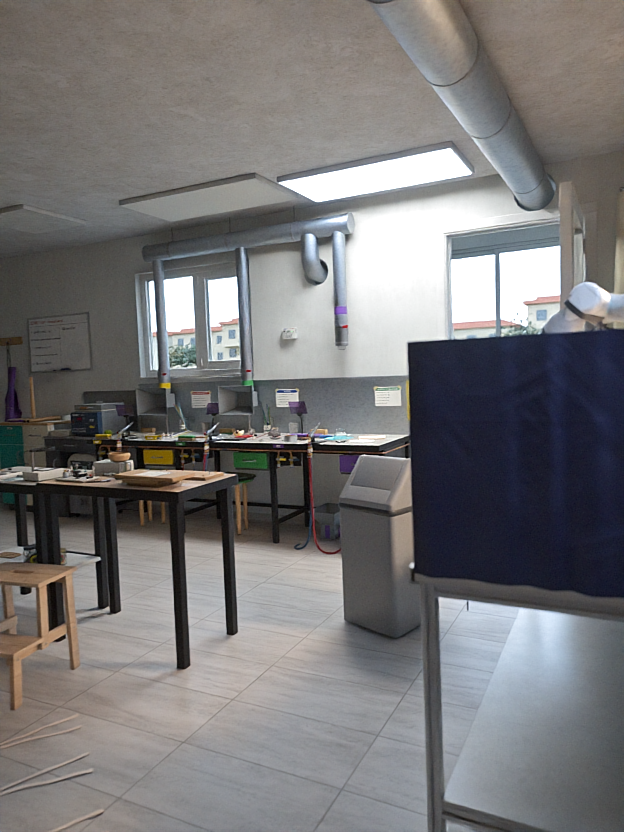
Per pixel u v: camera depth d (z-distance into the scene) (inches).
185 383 225.93
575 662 87.67
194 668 109.38
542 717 74.47
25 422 241.28
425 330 184.86
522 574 55.39
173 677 106.47
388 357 190.74
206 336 223.12
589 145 153.44
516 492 54.86
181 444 195.28
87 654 116.82
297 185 170.32
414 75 112.88
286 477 210.52
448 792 62.07
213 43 99.59
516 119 119.29
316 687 101.17
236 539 193.10
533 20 96.94
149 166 155.59
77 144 139.82
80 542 197.19
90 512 227.72
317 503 205.91
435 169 161.41
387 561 116.82
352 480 125.45
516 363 53.95
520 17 95.93
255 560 170.65
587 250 163.31
